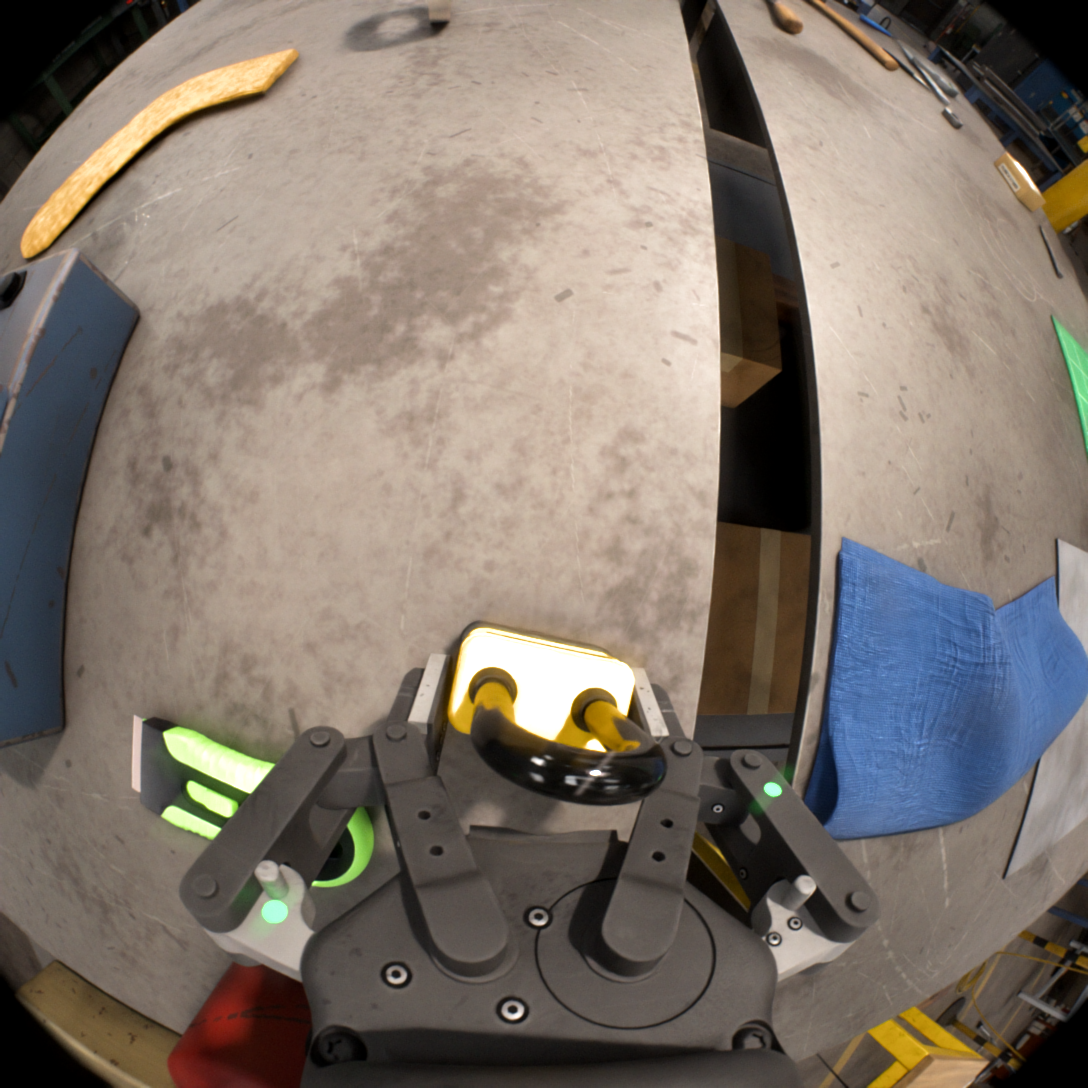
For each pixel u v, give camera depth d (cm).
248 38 20.9
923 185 28.3
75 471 15.3
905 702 20.3
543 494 19.4
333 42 21.6
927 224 26.9
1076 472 26.9
